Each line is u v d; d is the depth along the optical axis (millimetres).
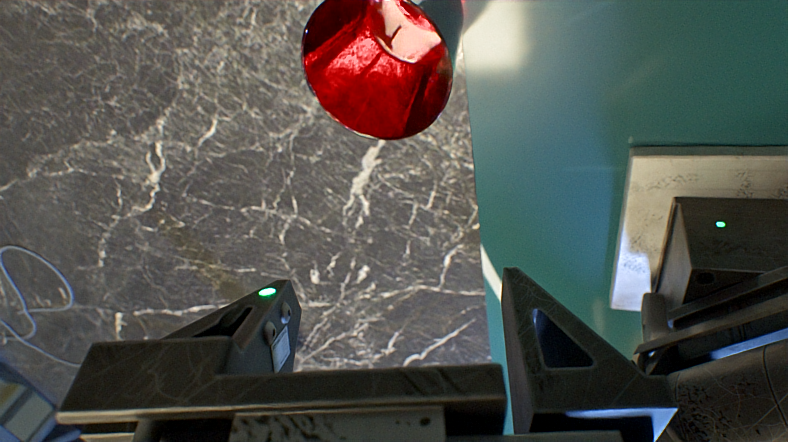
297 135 393
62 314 733
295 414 94
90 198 524
